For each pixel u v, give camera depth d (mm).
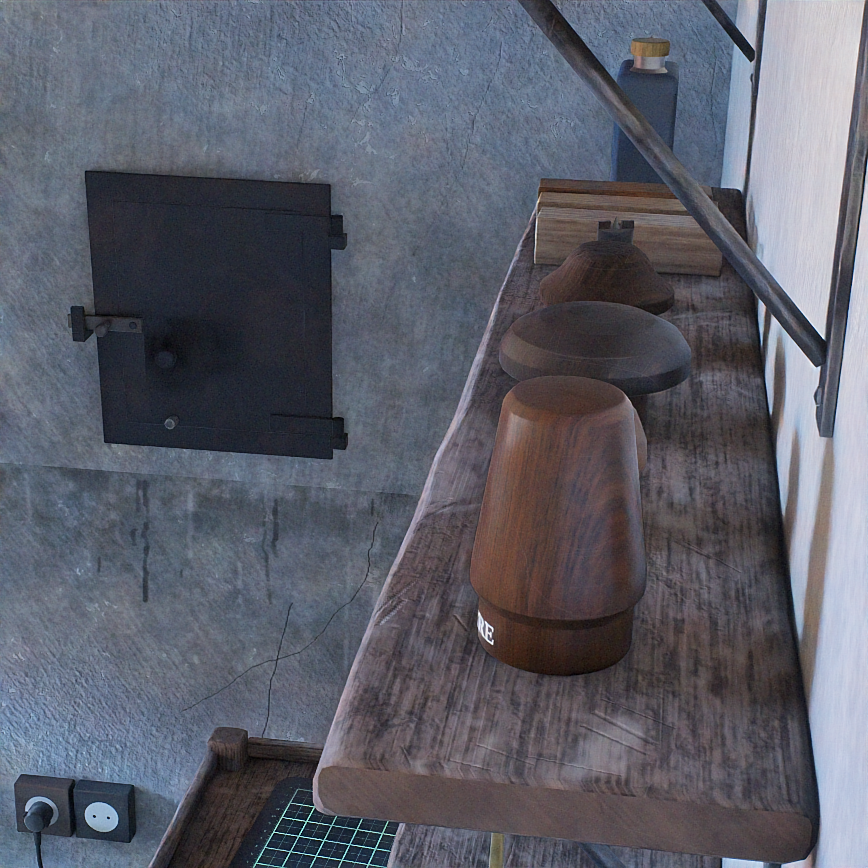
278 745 1698
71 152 2038
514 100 1933
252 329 2082
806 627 625
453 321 2057
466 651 632
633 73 1280
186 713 2356
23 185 2064
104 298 2095
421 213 2004
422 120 1958
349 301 2066
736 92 1689
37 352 2157
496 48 1911
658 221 1144
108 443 2197
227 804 1631
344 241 2013
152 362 2119
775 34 1110
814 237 714
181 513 2226
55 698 2378
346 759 560
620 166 1301
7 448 2221
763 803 542
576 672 615
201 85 1980
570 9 1885
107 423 2168
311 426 2124
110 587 2289
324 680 2301
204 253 2049
